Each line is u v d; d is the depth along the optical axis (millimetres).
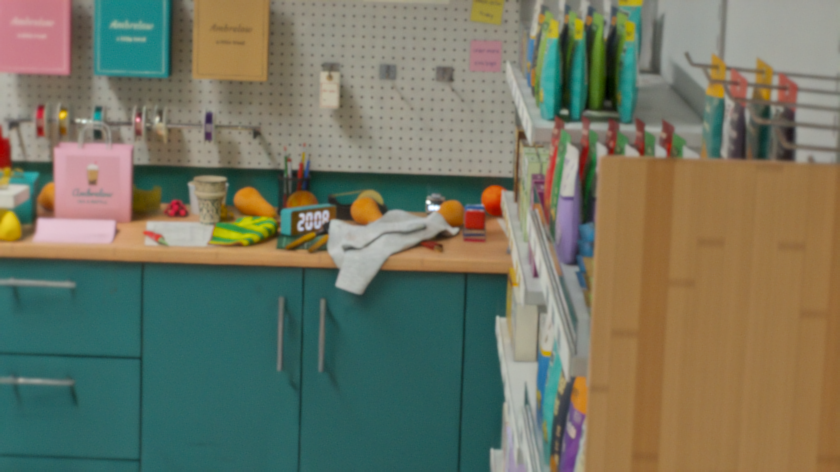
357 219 5250
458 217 5244
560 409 3142
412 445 4991
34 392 4968
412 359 4955
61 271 4918
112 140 5430
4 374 4960
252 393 4969
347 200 5499
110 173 5171
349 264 4889
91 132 5427
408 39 5386
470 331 4943
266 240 5033
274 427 4983
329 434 4986
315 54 5392
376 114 5419
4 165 5264
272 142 5431
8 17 5258
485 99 5413
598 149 3275
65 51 5272
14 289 4925
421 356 4953
